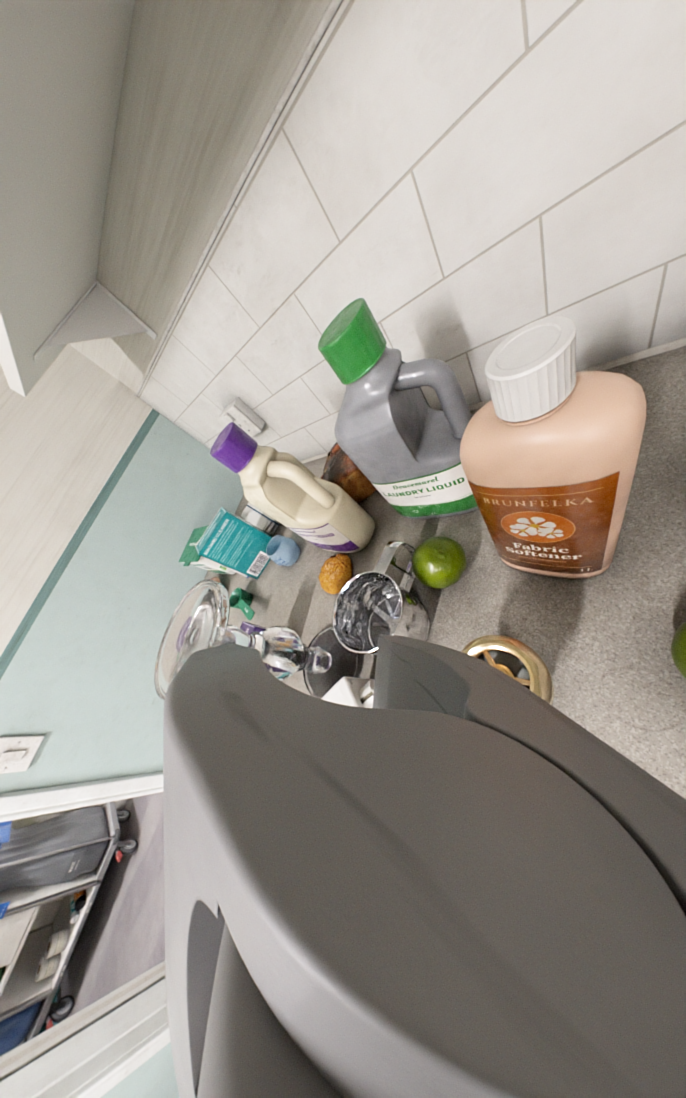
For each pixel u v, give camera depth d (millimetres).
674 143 205
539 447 156
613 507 182
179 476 866
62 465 667
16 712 638
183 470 873
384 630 411
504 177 246
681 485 265
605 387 141
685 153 207
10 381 452
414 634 334
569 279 295
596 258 274
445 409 285
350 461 494
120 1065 828
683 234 243
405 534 459
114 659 775
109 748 779
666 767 207
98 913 2012
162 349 572
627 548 272
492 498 213
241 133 273
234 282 404
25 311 345
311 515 436
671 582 244
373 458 337
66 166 264
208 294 433
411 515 444
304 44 218
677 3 161
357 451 336
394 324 393
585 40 181
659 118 198
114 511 751
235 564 655
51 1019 1685
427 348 409
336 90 229
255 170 289
